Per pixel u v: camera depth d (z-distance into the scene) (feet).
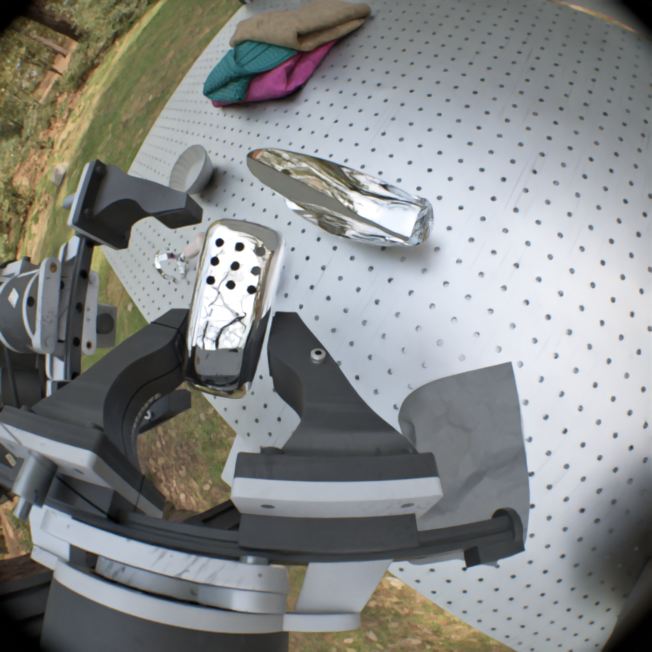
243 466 0.186
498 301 0.857
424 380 0.945
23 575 2.095
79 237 0.471
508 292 0.844
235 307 0.308
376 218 0.881
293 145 1.266
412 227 0.840
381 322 1.026
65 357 0.442
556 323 0.768
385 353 1.011
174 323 0.354
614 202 0.675
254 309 0.312
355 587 0.171
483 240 0.888
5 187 15.324
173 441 5.070
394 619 2.966
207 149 1.565
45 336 0.408
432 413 0.844
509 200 0.850
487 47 0.869
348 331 1.077
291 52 1.159
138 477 0.232
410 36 1.034
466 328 0.898
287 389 0.338
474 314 0.889
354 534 0.189
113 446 0.200
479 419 0.842
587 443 0.681
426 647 2.668
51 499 0.173
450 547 0.192
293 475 0.184
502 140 0.859
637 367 0.625
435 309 0.947
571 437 0.710
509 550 0.183
